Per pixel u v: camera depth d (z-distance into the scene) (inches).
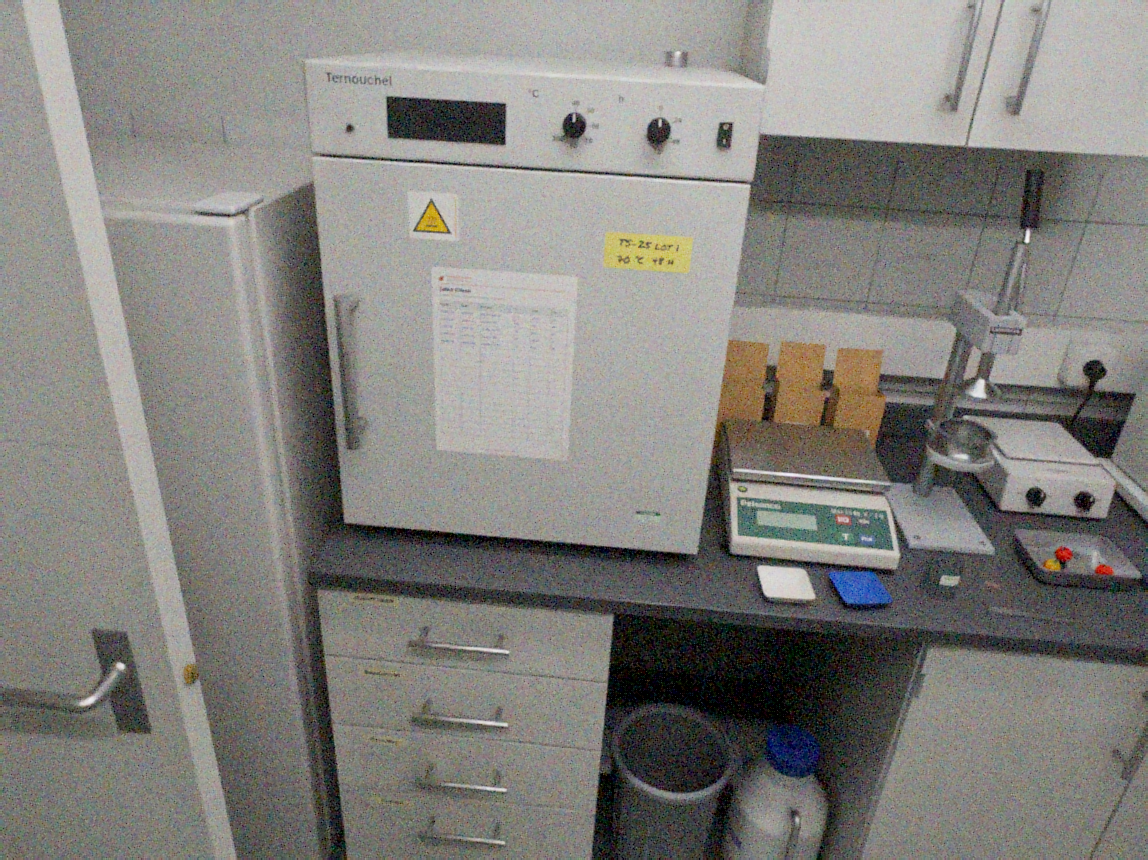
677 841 63.80
